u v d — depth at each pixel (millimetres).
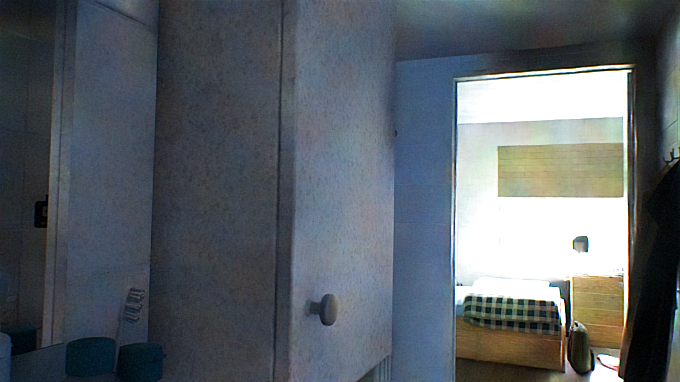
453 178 3296
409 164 3354
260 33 511
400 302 3335
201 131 533
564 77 4515
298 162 498
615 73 4359
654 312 2075
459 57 3265
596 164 6188
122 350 417
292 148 494
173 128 547
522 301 4988
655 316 2072
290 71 498
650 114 2851
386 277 757
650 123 2849
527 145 6508
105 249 499
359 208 653
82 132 474
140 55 540
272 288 493
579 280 5929
